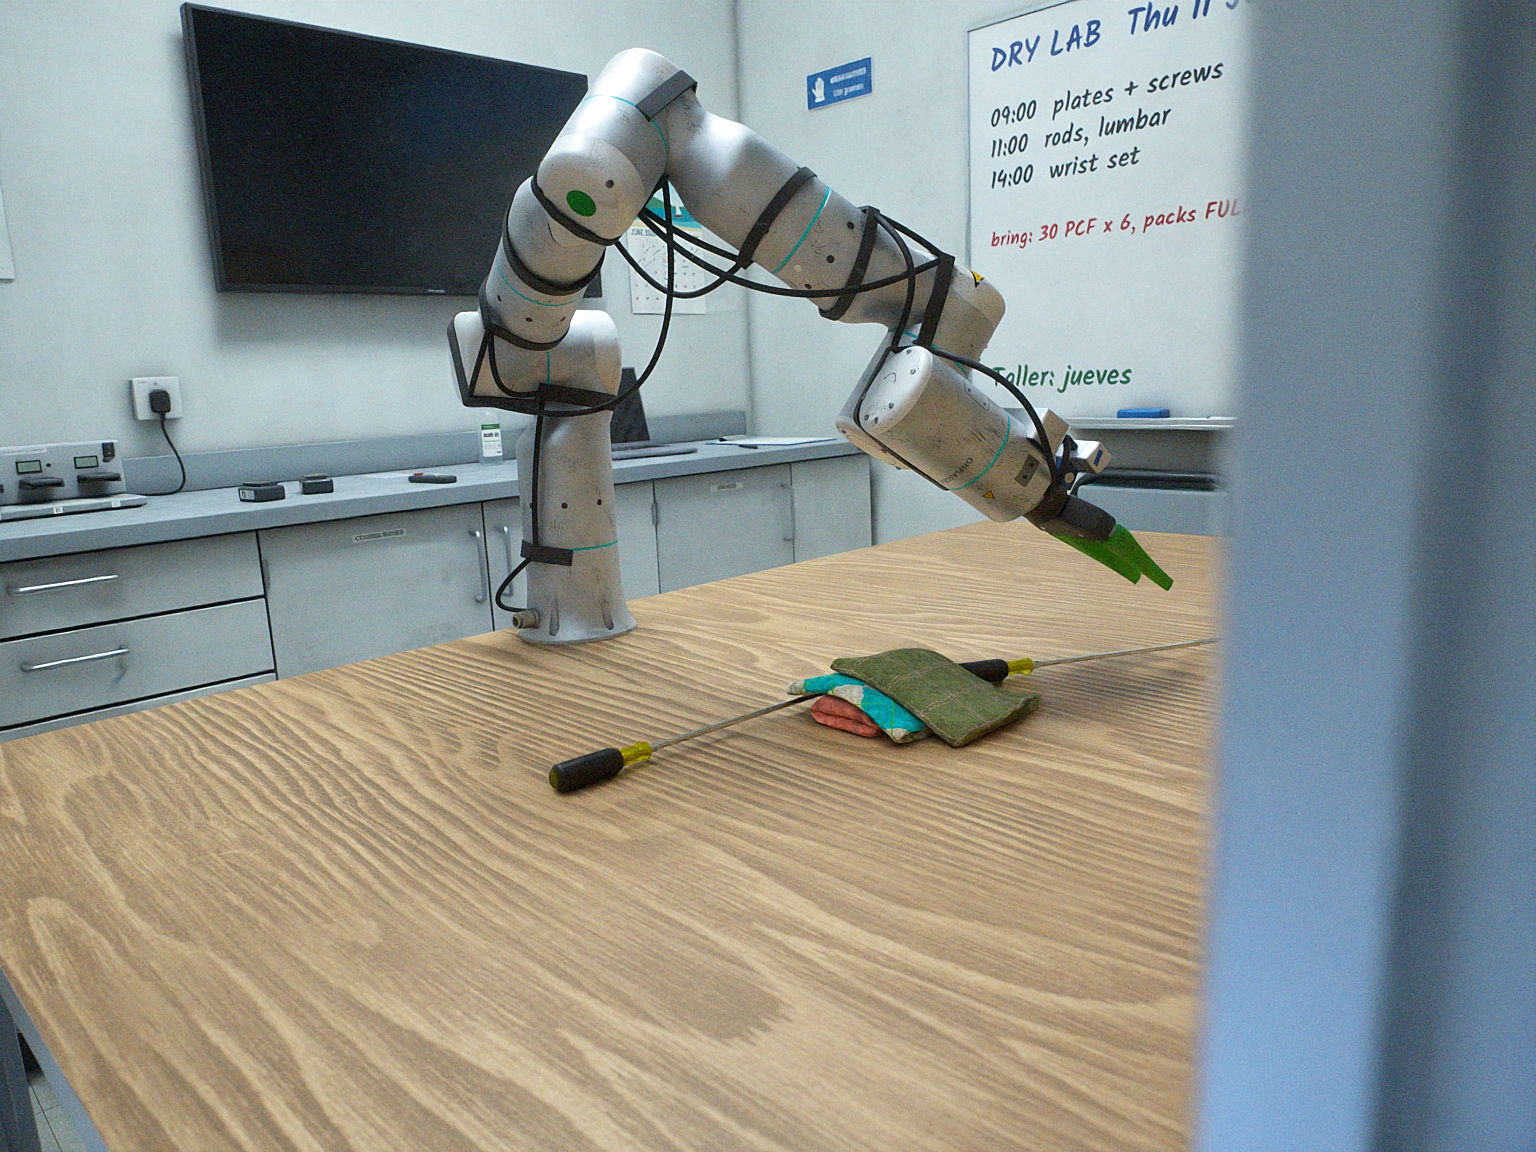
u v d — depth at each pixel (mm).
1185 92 2298
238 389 2357
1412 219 69
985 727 970
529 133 2697
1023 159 2599
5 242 2028
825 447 2899
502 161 2654
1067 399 2624
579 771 890
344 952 651
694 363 3254
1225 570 82
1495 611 77
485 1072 532
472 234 2620
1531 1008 79
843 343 3126
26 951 665
